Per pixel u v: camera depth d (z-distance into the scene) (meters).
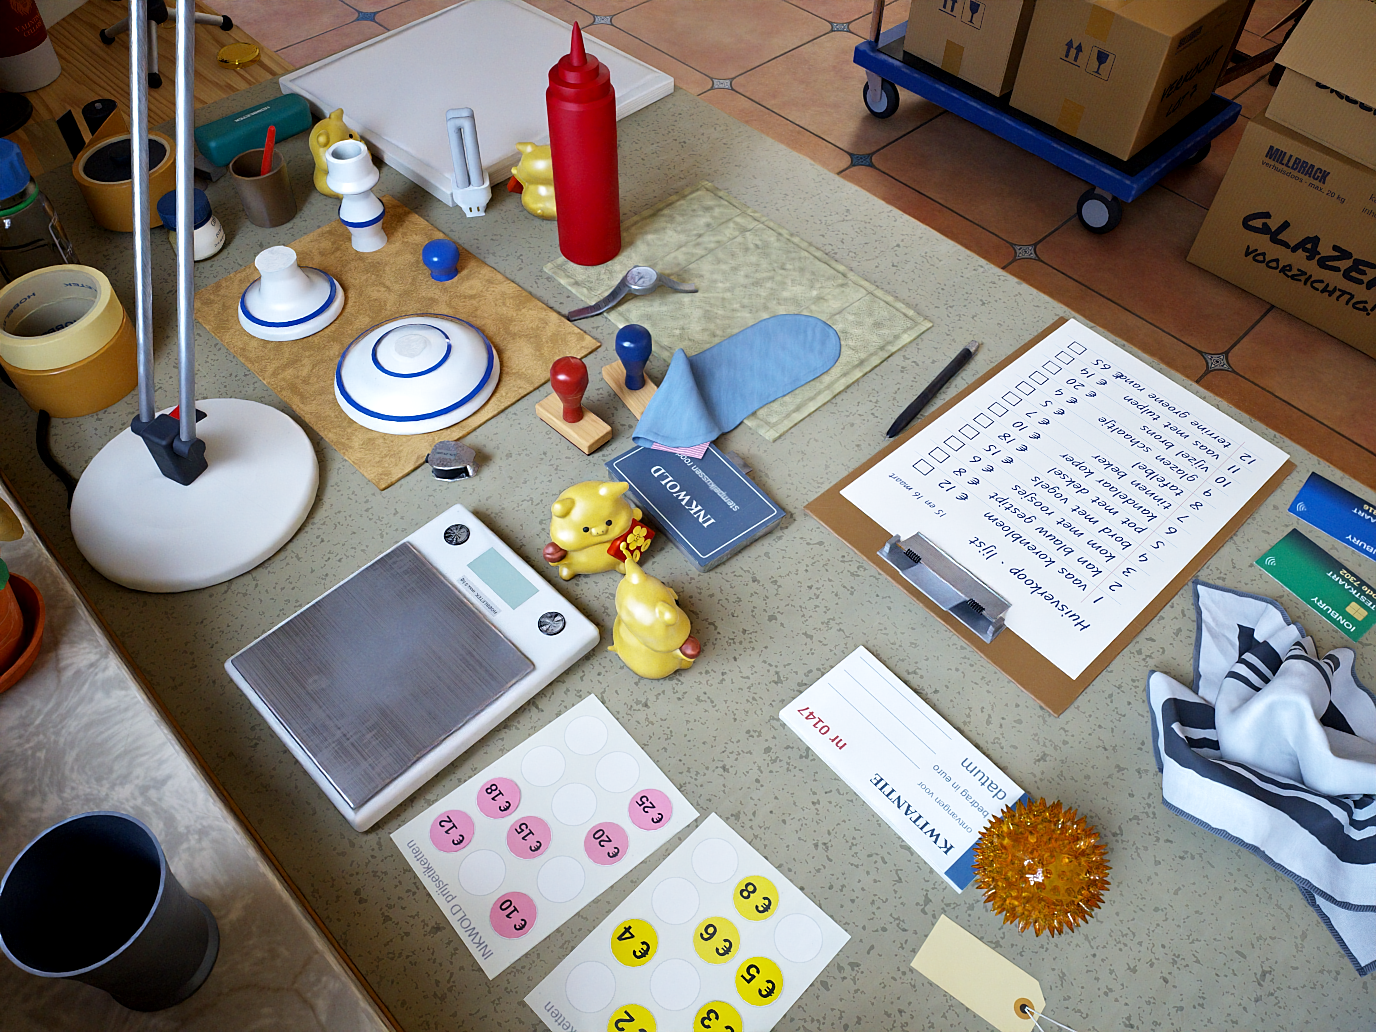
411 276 0.908
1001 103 2.217
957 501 0.764
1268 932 0.578
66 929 0.448
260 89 1.105
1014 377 0.847
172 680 0.662
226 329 0.861
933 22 2.248
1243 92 2.621
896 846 0.607
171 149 0.938
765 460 0.790
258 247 0.936
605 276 0.913
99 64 1.194
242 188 0.918
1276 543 0.751
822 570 0.728
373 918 0.573
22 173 0.790
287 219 0.955
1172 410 0.829
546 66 1.108
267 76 1.179
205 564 0.697
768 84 2.559
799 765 0.637
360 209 0.895
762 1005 0.548
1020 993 0.555
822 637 0.694
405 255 0.926
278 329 0.847
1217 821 0.592
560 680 0.670
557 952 0.565
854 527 0.749
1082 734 0.654
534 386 0.827
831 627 0.699
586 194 0.859
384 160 1.018
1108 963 0.567
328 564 0.721
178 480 0.719
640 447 0.777
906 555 0.724
